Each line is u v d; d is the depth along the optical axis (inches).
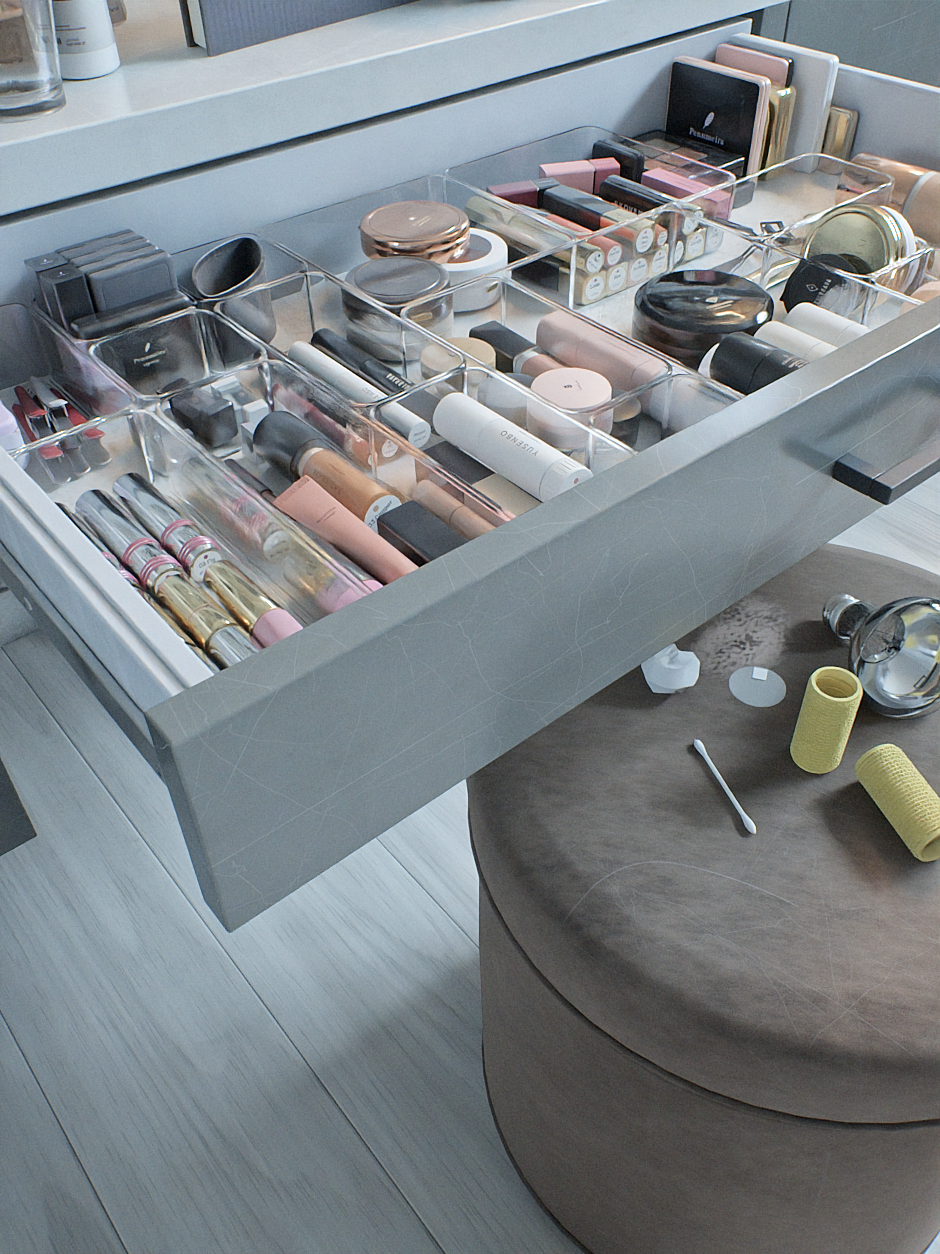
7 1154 36.44
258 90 25.26
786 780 25.23
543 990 25.96
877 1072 20.96
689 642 28.77
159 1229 34.64
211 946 42.03
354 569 18.48
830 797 24.85
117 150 23.89
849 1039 21.00
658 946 22.31
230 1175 35.79
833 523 20.85
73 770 48.74
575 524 15.23
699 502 17.10
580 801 24.97
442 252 26.91
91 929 42.69
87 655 16.59
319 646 13.43
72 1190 35.56
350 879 44.20
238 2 26.70
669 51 33.21
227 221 26.57
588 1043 25.29
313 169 27.36
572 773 25.58
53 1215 35.02
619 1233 30.61
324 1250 34.11
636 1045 23.24
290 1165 35.99
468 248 29.02
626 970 22.25
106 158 23.83
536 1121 30.68
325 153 27.35
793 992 21.47
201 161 25.25
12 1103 37.69
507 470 20.34
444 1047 38.88
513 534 15.07
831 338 24.21
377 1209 34.95
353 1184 35.52
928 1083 21.15
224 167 25.82
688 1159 25.77
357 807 15.30
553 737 26.44
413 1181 35.55
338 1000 40.28
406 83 27.70
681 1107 24.37
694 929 22.48
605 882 23.37
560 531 15.11
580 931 22.90
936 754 25.77
